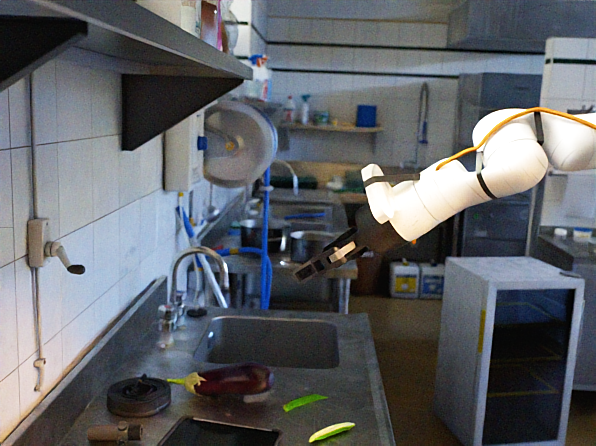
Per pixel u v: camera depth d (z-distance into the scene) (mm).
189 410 1443
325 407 1485
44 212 1262
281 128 5988
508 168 757
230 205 3734
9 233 1122
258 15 5042
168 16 832
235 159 2475
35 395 1261
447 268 3262
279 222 3174
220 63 1207
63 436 1307
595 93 3748
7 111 1094
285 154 6029
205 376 1501
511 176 761
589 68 3725
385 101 5907
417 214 825
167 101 1721
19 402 1194
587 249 3505
